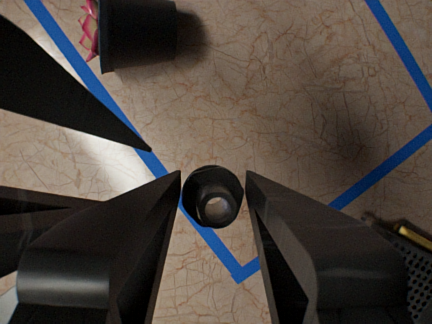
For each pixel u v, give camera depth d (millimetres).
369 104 439
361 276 70
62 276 70
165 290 454
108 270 70
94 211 95
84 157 427
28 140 420
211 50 420
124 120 424
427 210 463
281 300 105
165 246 123
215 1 412
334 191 451
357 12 424
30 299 70
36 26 403
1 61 73
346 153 446
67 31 406
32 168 424
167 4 357
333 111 438
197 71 422
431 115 446
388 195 456
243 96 429
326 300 70
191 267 452
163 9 351
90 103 95
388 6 425
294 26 422
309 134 440
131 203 103
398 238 420
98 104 97
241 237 451
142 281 109
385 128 445
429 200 461
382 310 70
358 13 424
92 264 71
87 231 83
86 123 97
